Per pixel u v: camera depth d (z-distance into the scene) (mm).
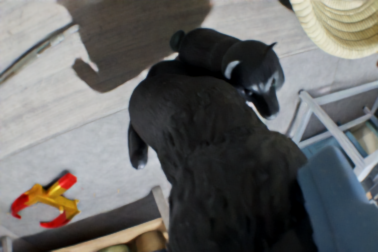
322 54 1385
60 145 1160
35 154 1131
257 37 227
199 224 54
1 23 130
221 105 90
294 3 156
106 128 1203
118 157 1379
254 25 216
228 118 86
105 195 1586
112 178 1488
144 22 180
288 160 62
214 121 86
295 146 69
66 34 157
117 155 1365
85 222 1744
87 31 167
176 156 87
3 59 149
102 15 163
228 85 110
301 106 1691
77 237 1876
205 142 80
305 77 1481
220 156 67
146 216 1986
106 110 225
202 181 64
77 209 1590
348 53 209
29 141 211
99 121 1157
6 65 153
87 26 164
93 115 223
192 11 187
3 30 134
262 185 57
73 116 214
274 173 58
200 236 52
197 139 84
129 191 1648
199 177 66
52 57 168
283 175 58
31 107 189
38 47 154
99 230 1903
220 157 67
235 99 93
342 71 1592
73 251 1503
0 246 1605
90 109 217
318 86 1603
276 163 60
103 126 1187
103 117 1152
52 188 1274
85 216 1685
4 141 198
